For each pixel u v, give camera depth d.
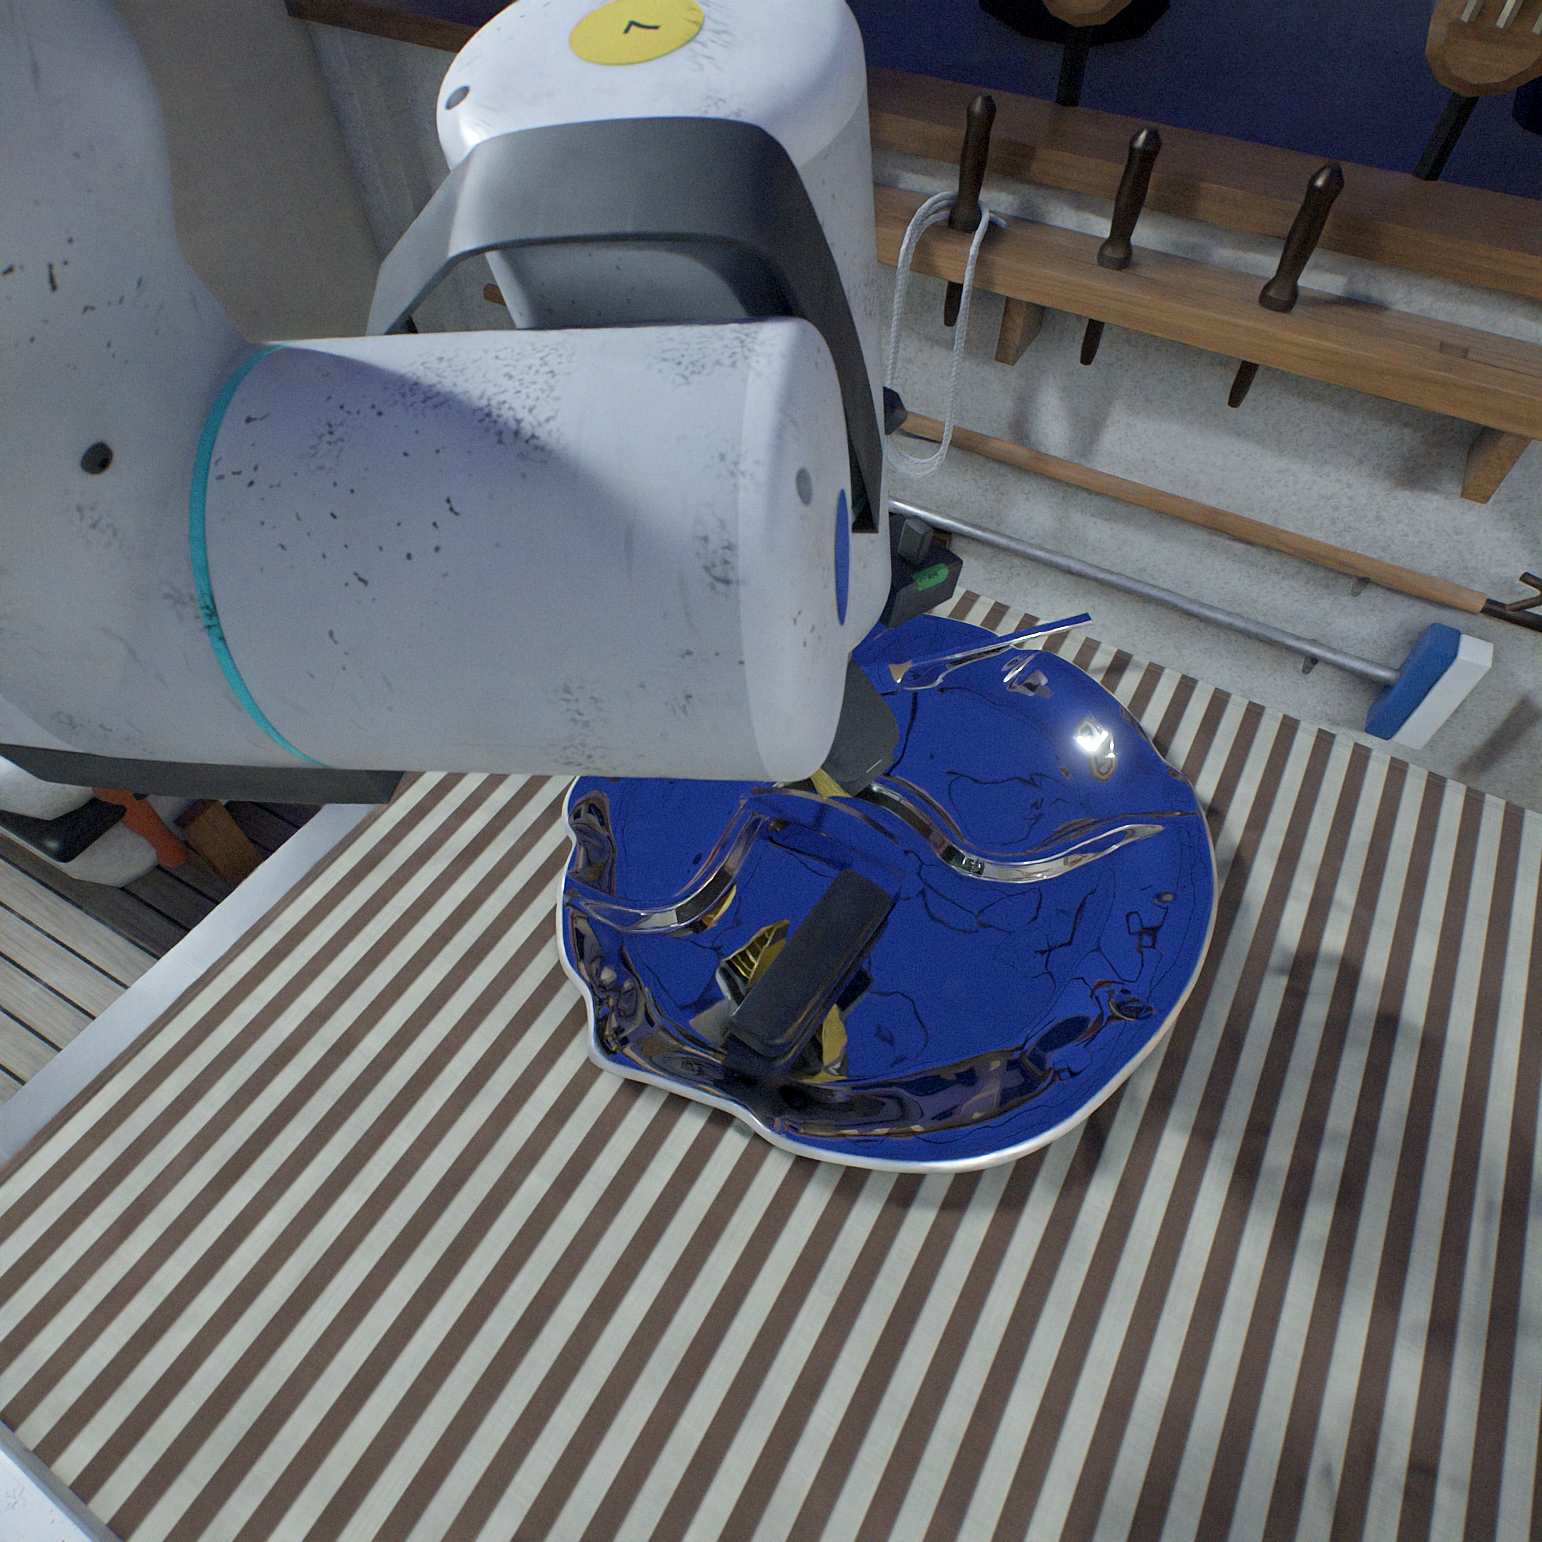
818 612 0.184
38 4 0.126
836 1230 0.467
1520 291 1.049
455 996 0.538
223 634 0.189
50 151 0.129
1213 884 0.562
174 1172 0.478
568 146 0.192
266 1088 0.504
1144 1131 0.498
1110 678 0.694
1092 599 1.657
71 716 0.210
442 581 0.178
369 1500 0.399
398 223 1.751
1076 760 0.641
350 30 1.533
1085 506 1.537
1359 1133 0.499
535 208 0.189
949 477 1.624
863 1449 0.413
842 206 0.216
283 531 0.181
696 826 0.605
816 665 0.187
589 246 0.201
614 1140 0.491
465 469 0.175
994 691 0.675
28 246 0.129
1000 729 0.658
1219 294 1.151
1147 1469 0.410
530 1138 0.491
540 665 0.182
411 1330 0.438
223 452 0.184
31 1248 0.455
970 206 1.220
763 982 0.516
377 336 0.207
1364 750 0.657
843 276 0.229
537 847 0.599
